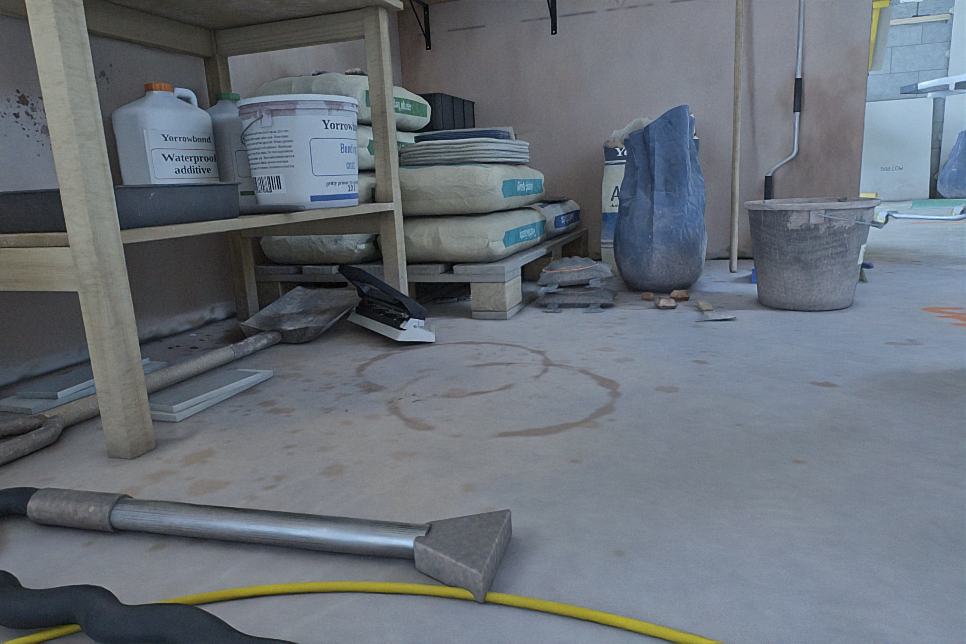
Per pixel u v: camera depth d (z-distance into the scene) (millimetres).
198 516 692
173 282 1732
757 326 1534
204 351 1556
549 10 2622
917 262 2365
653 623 542
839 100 2432
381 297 1601
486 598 576
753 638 519
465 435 963
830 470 797
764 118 2524
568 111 2751
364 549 644
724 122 2571
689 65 2567
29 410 1155
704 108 2583
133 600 608
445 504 760
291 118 1399
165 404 1093
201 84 1810
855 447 857
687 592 580
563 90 2739
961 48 5723
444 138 1857
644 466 832
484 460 874
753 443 885
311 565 650
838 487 754
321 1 1520
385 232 1697
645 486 779
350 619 566
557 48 2711
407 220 1825
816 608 551
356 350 1494
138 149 1395
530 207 2190
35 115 1371
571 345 1445
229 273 1932
